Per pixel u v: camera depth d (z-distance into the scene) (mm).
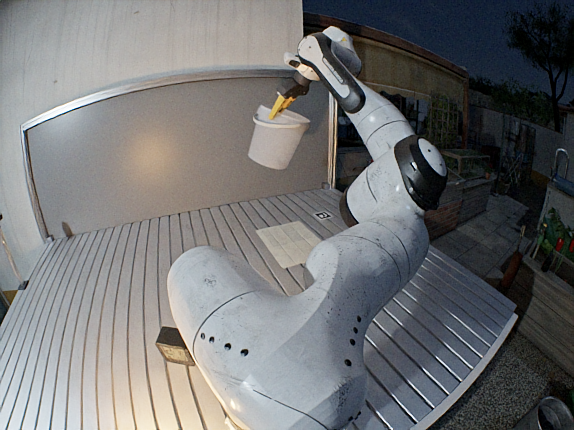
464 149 3081
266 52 1161
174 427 324
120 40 814
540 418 372
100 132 940
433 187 312
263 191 1436
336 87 478
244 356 150
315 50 490
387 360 501
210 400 409
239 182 1358
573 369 472
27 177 755
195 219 1212
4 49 399
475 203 2860
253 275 235
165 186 1197
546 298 873
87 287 691
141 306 657
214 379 156
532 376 675
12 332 353
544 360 715
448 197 2352
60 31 582
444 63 2434
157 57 952
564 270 928
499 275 1761
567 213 1753
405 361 482
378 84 2256
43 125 742
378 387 429
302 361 143
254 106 1229
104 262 845
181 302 212
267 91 1223
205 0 899
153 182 1161
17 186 773
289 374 135
